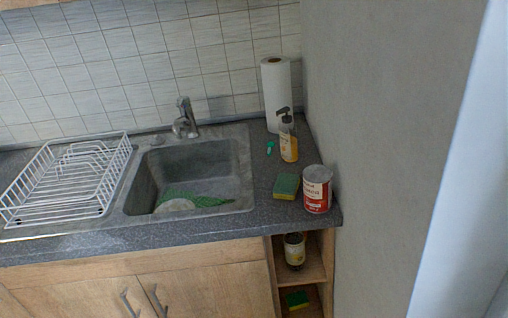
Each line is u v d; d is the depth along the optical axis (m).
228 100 1.337
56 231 0.963
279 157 1.131
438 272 0.465
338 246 1.019
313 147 1.155
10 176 1.236
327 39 0.811
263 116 1.368
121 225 0.951
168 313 1.176
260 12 1.152
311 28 0.992
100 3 1.110
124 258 0.994
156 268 1.029
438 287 0.487
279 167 1.087
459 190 0.377
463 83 0.308
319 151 1.134
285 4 1.142
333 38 0.753
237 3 1.132
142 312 1.164
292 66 1.269
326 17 0.792
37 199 1.110
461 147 0.342
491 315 0.515
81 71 1.238
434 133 0.371
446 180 0.367
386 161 0.527
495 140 0.339
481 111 0.319
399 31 0.424
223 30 1.180
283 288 1.563
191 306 1.158
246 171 1.087
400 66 0.434
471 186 0.374
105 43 1.185
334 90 0.808
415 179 0.433
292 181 0.976
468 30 0.292
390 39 0.453
